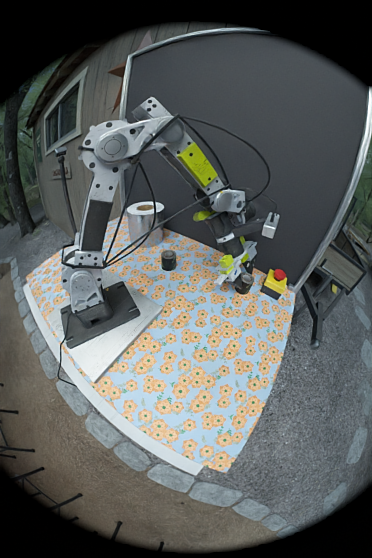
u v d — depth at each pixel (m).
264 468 0.556
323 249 0.382
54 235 2.051
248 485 0.464
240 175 0.410
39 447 0.361
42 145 1.030
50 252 1.750
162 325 0.399
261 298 0.496
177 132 0.161
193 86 0.237
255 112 0.246
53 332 0.325
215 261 0.590
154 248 0.603
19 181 1.351
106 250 0.572
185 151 0.194
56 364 0.886
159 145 0.168
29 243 1.876
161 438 0.222
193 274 0.531
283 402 0.922
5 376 0.601
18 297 1.170
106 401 0.256
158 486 0.452
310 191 0.324
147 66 0.177
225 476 0.538
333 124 0.150
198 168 0.228
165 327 0.396
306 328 1.406
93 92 0.371
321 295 1.773
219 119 0.307
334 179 0.257
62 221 1.905
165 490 0.434
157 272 0.520
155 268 0.531
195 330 0.401
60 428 0.567
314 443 0.625
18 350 0.823
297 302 1.635
